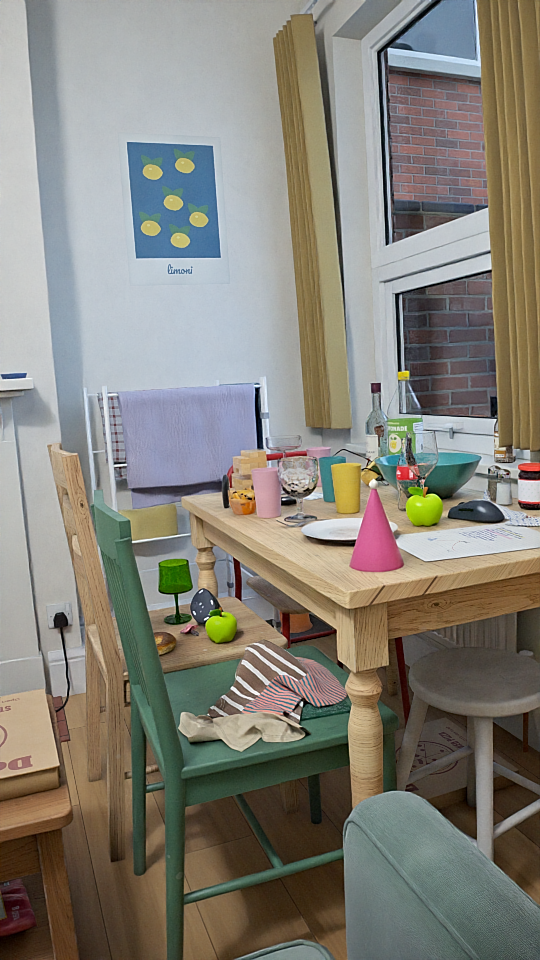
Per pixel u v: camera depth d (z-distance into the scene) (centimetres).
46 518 241.7
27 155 226.7
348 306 281.2
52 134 260.6
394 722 126.3
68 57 259.4
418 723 148.4
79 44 260.2
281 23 286.9
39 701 138.3
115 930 137.7
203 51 276.9
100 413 278.6
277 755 119.3
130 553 107.9
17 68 222.5
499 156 174.7
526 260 167.2
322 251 271.5
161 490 226.5
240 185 288.5
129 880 152.3
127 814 177.0
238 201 289.0
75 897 147.6
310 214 274.4
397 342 277.7
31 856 109.8
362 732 115.3
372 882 72.3
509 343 182.7
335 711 130.6
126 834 168.8
